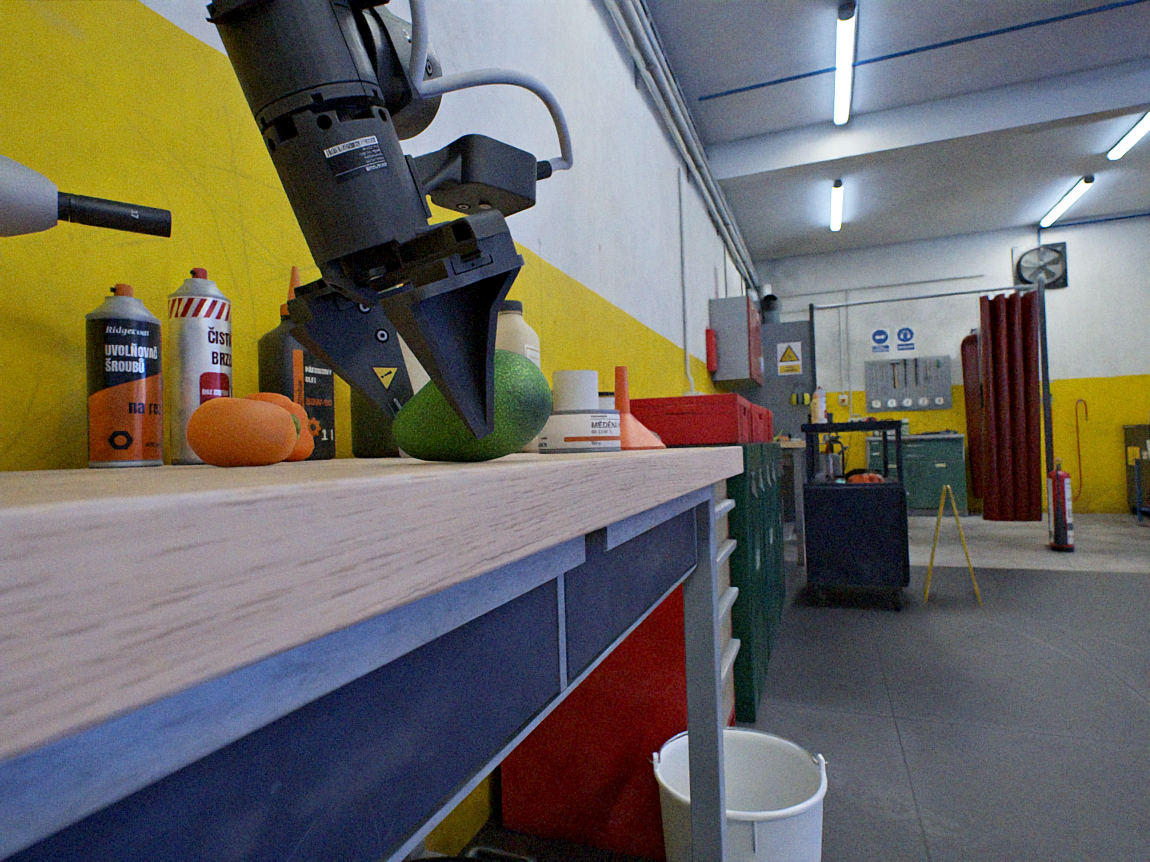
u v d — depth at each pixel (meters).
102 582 0.111
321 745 0.236
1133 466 6.562
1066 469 6.962
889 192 6.021
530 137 1.910
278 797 0.217
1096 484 6.865
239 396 0.923
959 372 7.337
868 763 1.740
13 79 0.676
